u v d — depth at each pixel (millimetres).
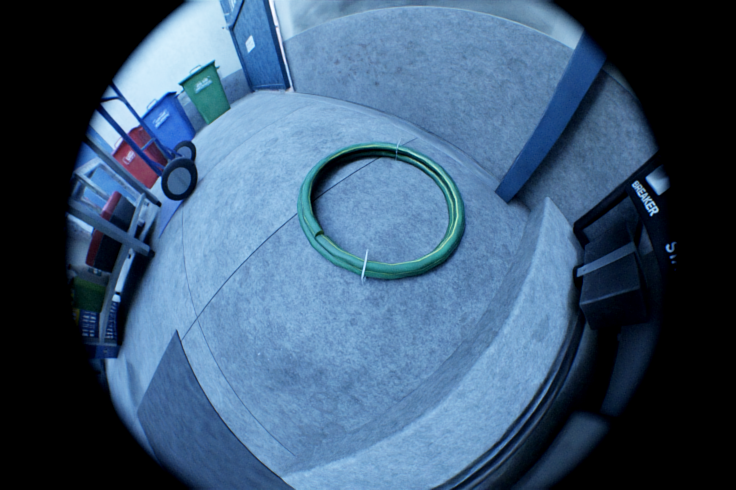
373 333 266
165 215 412
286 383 222
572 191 193
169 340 209
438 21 119
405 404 184
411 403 177
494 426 97
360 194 372
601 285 73
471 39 124
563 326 143
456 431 108
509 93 184
